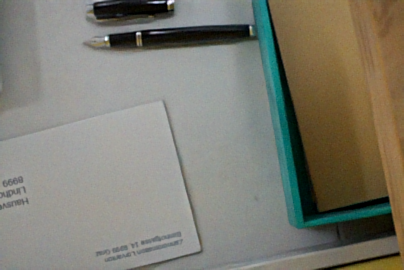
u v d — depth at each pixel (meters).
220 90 0.667
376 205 0.643
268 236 0.663
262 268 0.612
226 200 0.664
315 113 0.649
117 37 0.658
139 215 0.661
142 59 0.668
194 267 0.662
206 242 0.662
